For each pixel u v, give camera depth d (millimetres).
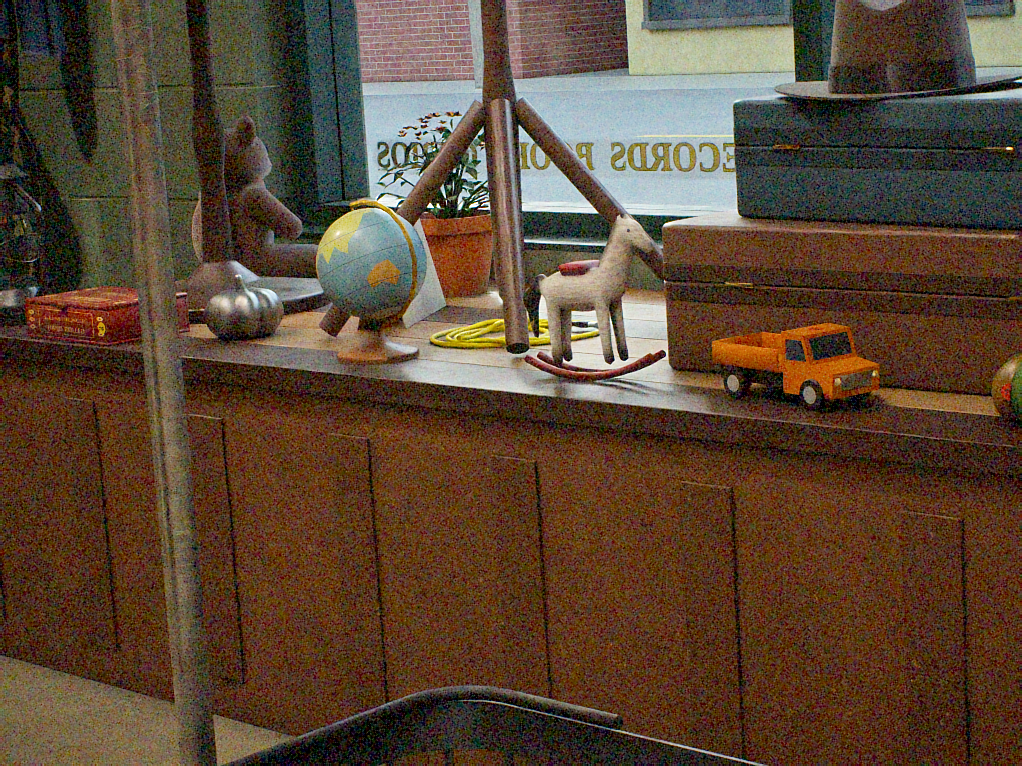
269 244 3627
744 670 2366
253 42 3814
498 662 2626
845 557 2248
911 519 2180
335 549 2796
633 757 1252
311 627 2855
